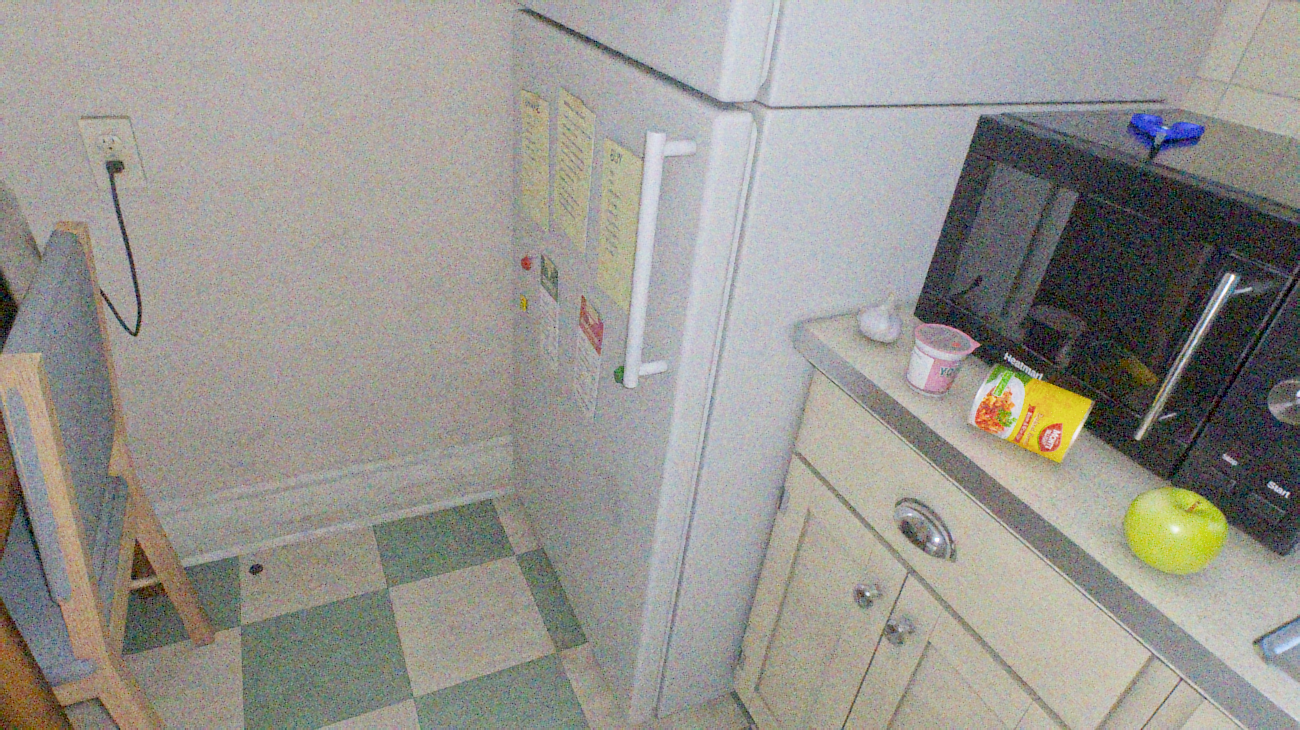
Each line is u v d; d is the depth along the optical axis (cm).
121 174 125.5
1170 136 83.7
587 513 144.9
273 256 146.3
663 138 83.1
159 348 146.7
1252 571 68.1
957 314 96.7
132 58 120.7
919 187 98.7
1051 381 86.0
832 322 103.1
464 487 196.1
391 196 149.6
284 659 154.6
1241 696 58.2
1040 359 86.8
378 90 138.2
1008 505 75.4
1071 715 76.1
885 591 99.4
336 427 172.5
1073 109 103.0
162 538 138.9
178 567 144.2
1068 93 100.9
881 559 99.1
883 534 97.9
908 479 92.0
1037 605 77.7
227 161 134.2
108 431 113.7
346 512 184.5
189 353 149.6
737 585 132.2
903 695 100.2
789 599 122.9
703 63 81.6
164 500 164.0
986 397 79.7
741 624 140.0
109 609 107.7
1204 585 66.1
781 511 119.1
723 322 98.6
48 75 117.5
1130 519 67.3
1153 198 72.7
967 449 80.4
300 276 150.6
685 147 85.1
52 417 82.6
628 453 120.4
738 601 135.2
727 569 128.2
